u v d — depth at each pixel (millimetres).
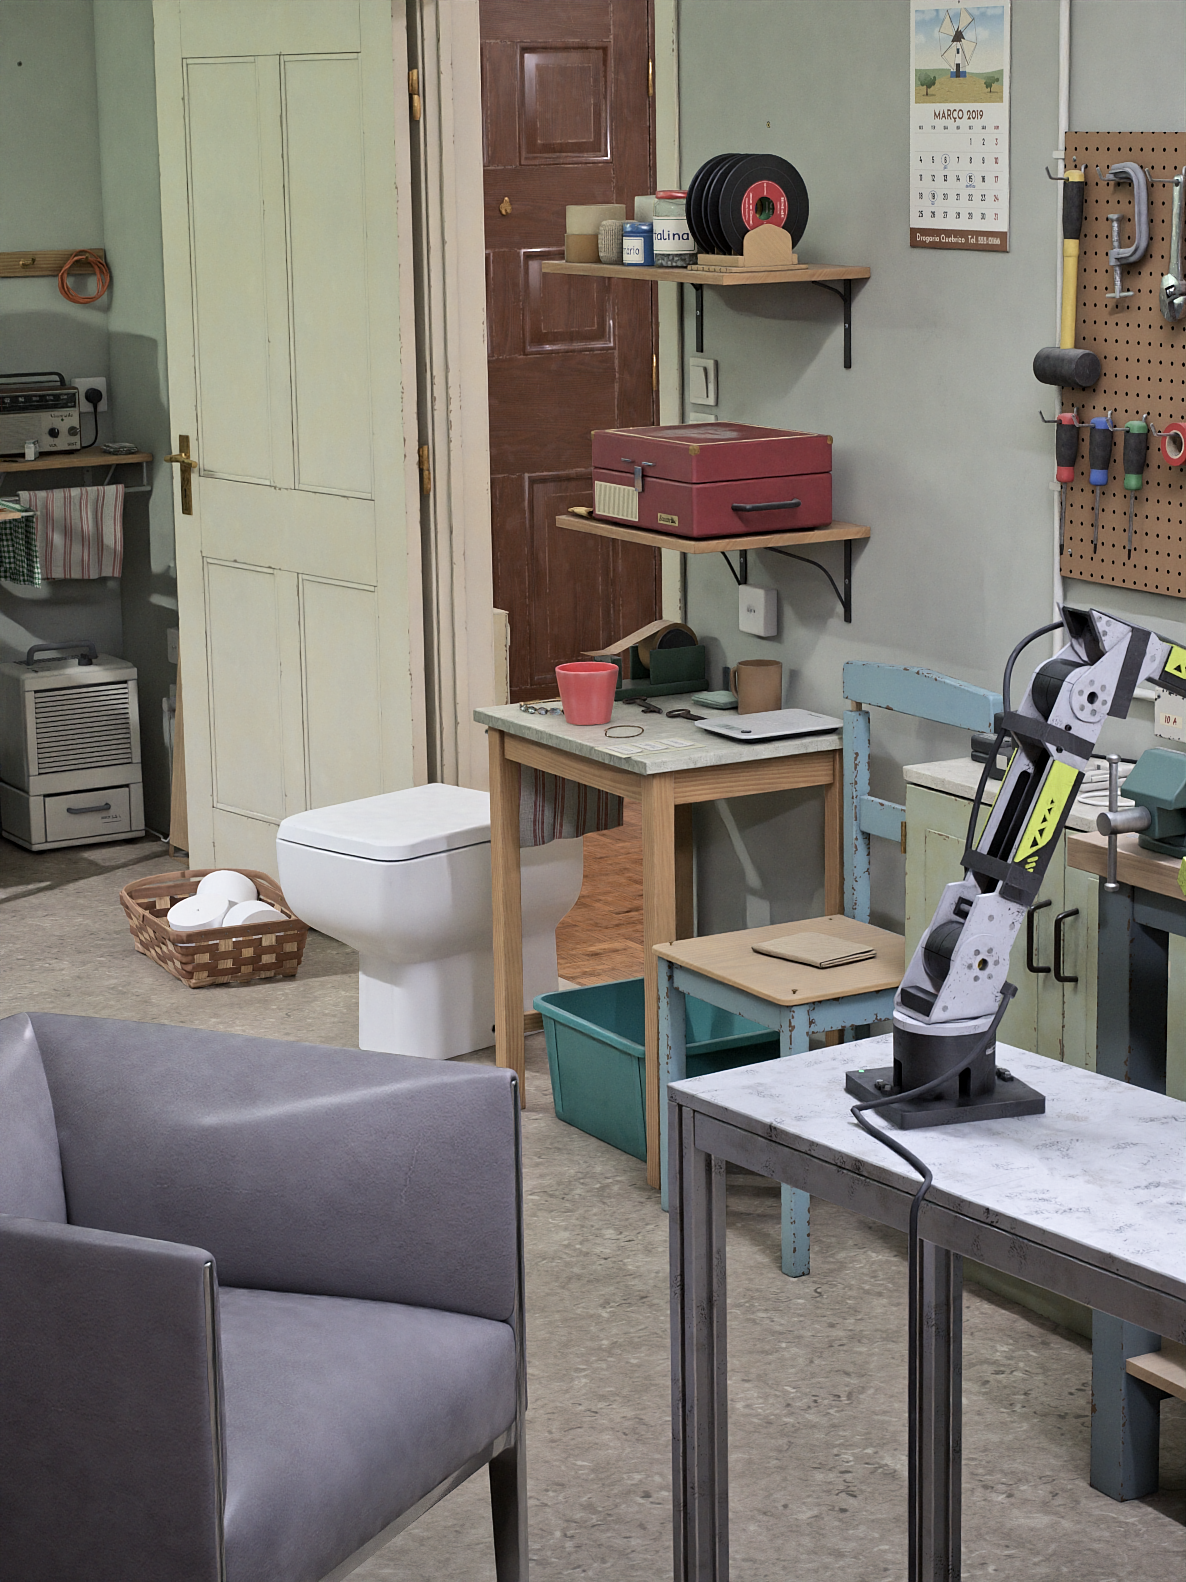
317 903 6330
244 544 7417
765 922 6048
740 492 5479
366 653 7125
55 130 8228
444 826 6302
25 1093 3936
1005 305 5227
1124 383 4967
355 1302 3796
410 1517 3680
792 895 5960
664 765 5484
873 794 5702
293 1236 3821
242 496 7396
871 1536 4279
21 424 8153
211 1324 3242
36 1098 3950
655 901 5536
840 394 5646
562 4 8878
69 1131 3937
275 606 7360
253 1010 6794
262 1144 3831
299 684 7328
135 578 8424
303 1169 3815
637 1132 5783
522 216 8924
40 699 8155
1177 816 4088
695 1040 6129
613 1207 5557
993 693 5224
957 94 5262
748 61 5766
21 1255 3305
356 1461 3537
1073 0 4998
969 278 5299
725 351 5938
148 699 8445
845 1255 5310
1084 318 5029
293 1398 3536
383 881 6188
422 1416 3663
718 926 6191
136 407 8288
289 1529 3404
